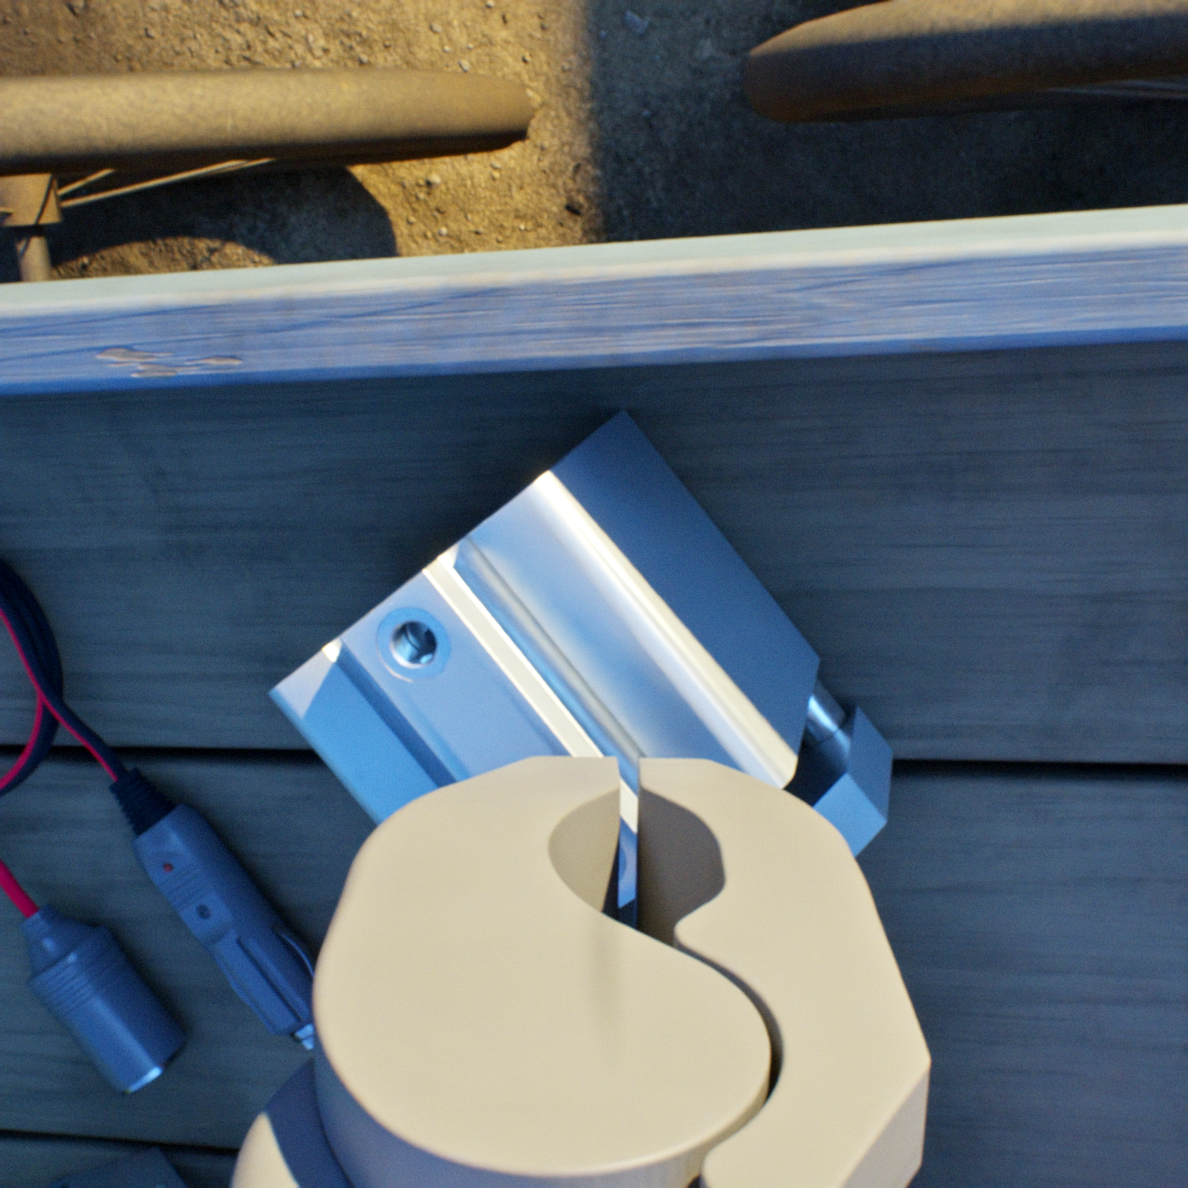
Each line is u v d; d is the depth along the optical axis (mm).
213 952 386
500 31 1063
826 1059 142
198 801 397
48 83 588
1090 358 314
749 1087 138
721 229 1069
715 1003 151
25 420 376
